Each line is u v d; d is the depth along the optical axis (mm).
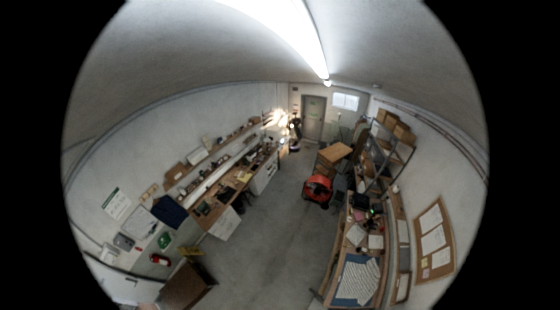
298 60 535
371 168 1609
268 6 55
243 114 2155
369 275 496
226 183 1905
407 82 216
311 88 3406
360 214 1216
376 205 1162
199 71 446
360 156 2202
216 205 1494
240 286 1020
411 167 735
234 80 1492
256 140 2812
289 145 3824
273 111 3122
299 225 2024
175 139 1052
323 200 2248
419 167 575
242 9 55
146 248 518
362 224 1095
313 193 2422
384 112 1203
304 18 85
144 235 564
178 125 1040
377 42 100
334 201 2188
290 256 1518
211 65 415
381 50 125
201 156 1348
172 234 1048
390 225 829
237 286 1012
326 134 4208
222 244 1669
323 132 4227
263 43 271
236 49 292
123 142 394
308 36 149
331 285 576
